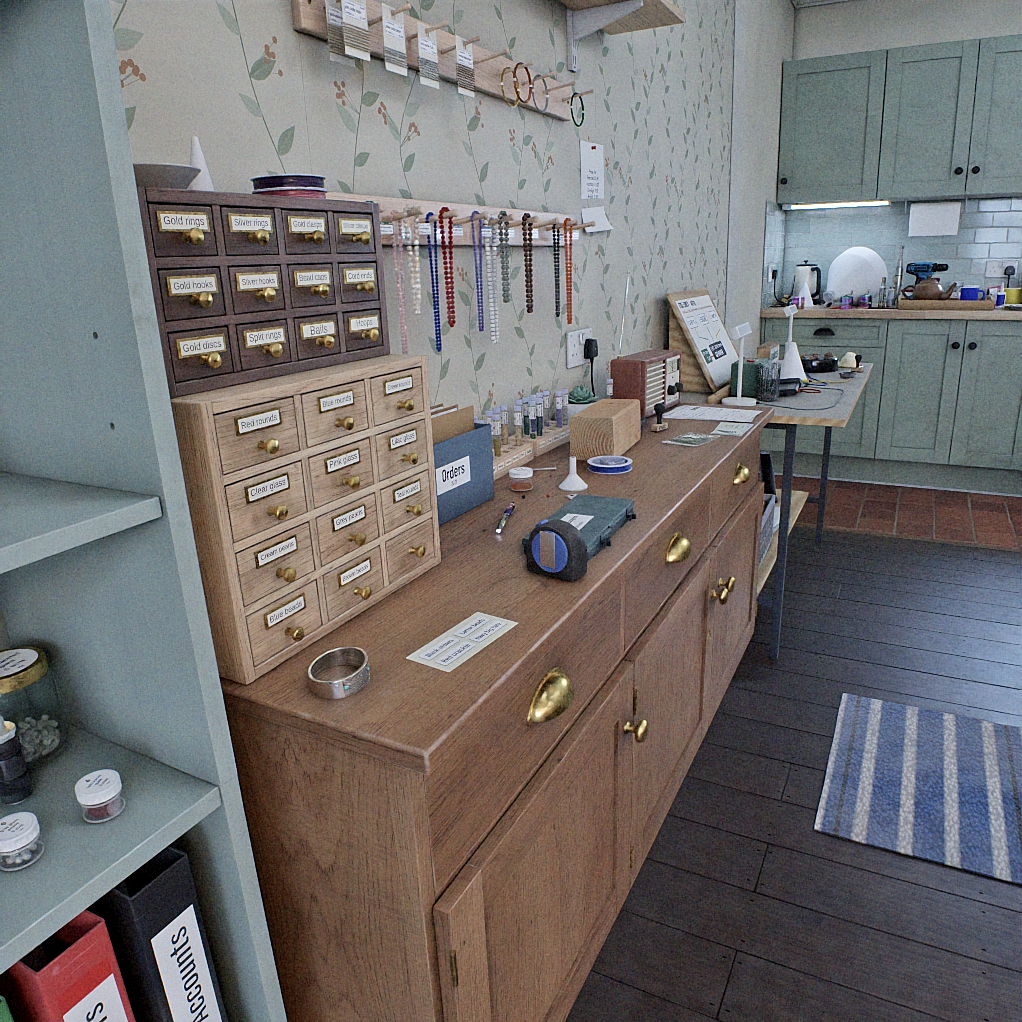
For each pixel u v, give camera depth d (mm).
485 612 854
